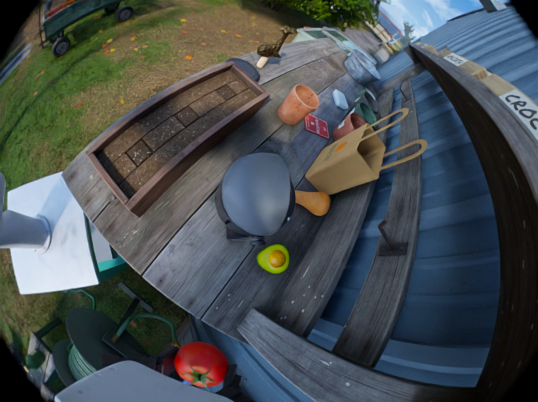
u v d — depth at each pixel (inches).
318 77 30.57
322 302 13.23
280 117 22.52
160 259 13.03
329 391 5.30
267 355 9.80
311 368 7.12
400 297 8.53
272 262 16.20
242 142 19.31
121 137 10.48
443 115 21.22
